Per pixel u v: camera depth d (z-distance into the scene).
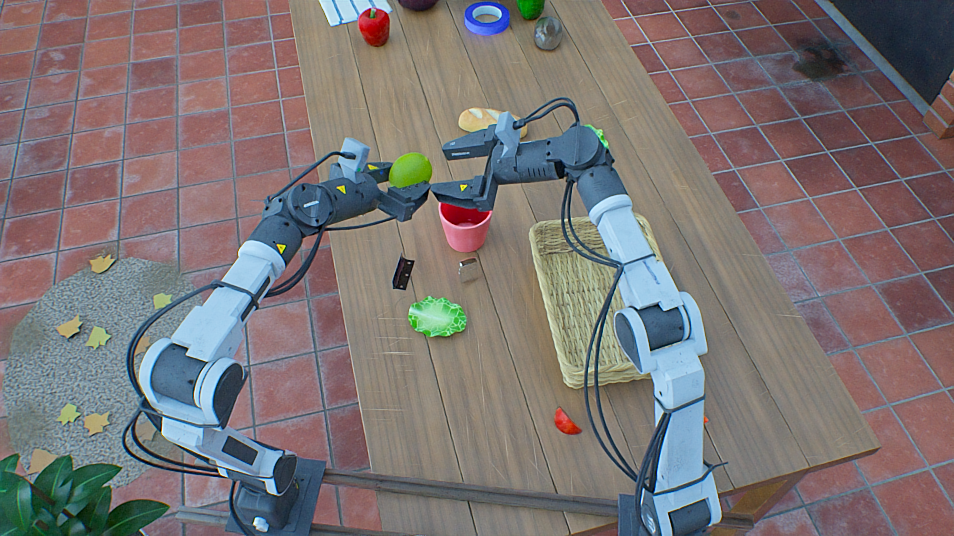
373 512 1.876
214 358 0.768
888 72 3.009
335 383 2.104
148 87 2.904
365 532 1.092
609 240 0.926
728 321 1.360
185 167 2.630
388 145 1.637
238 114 2.810
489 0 1.997
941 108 2.742
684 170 1.603
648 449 0.881
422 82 1.775
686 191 1.564
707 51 3.104
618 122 1.697
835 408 1.252
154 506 1.568
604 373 1.216
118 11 3.228
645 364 0.872
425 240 1.469
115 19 3.190
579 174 0.961
